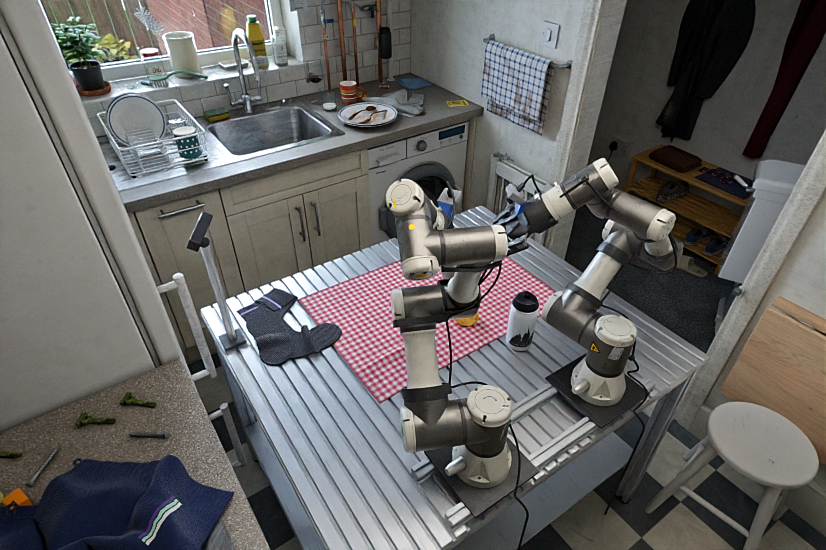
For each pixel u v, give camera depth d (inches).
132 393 45.81
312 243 94.37
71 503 36.49
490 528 63.59
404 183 34.47
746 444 63.60
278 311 61.81
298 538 62.52
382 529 42.71
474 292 40.19
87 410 44.42
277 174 83.12
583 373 50.24
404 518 42.94
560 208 41.46
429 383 40.26
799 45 97.77
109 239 40.20
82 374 44.76
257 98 95.17
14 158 34.15
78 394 45.53
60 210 37.20
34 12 31.09
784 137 107.85
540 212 41.70
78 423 42.67
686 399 84.00
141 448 41.61
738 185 112.25
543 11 80.62
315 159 83.85
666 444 83.68
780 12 101.28
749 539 65.28
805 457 62.34
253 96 94.94
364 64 107.07
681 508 75.59
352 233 99.06
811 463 61.72
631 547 71.25
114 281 42.11
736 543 71.99
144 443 41.96
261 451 71.44
